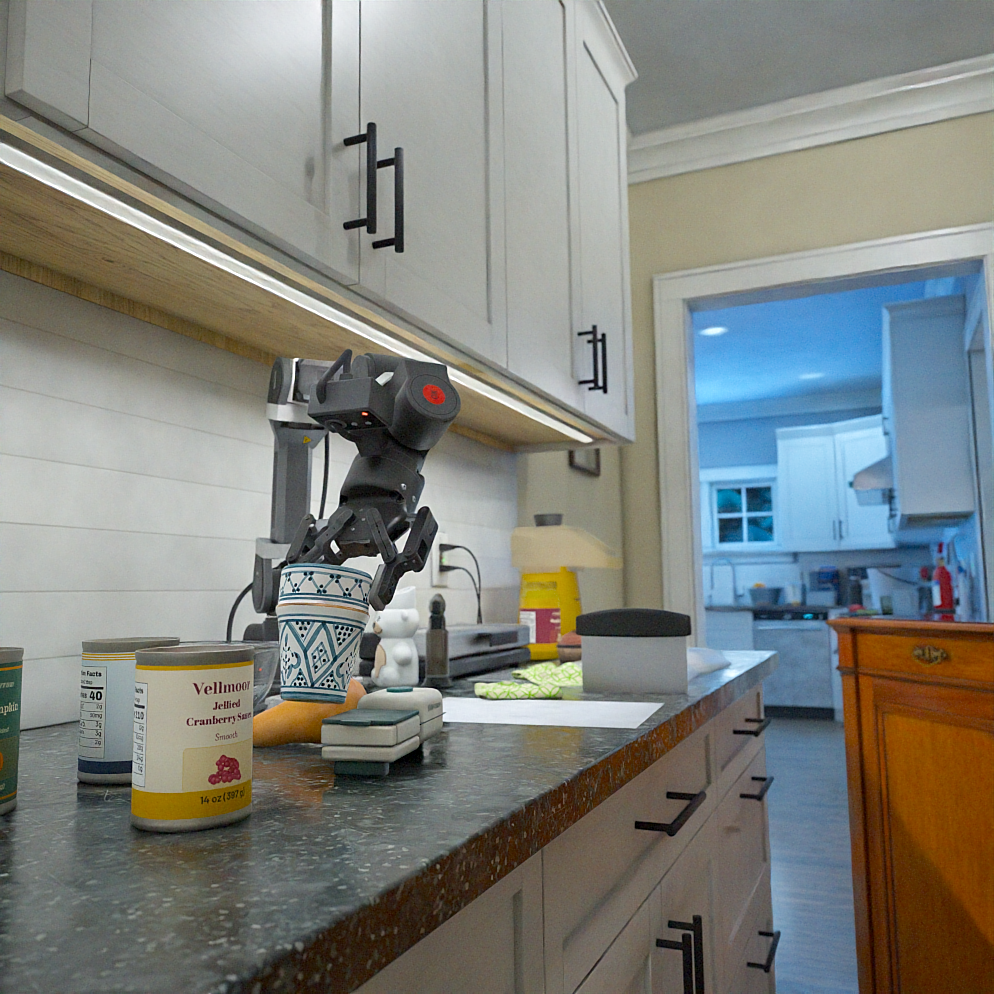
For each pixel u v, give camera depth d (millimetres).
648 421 3273
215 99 839
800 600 7354
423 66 1249
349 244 1028
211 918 394
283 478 1192
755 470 7955
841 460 7331
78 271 1036
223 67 852
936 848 1657
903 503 4179
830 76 2925
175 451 1198
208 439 1258
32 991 324
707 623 7438
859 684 1866
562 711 1056
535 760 753
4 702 591
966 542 4665
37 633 988
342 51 1038
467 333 1317
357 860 477
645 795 1061
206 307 1172
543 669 1440
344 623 728
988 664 1537
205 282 1078
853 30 2685
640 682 1246
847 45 2759
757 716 1978
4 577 955
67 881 449
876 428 7067
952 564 4872
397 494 840
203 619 1229
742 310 5370
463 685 1371
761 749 1954
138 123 737
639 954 971
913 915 1713
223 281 1076
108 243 955
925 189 2962
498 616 2164
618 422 2065
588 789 722
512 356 1477
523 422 1997
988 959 1536
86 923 390
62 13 672
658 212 3332
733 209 3218
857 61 2844
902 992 1739
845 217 3057
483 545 2105
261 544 1180
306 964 370
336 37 1028
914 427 4187
